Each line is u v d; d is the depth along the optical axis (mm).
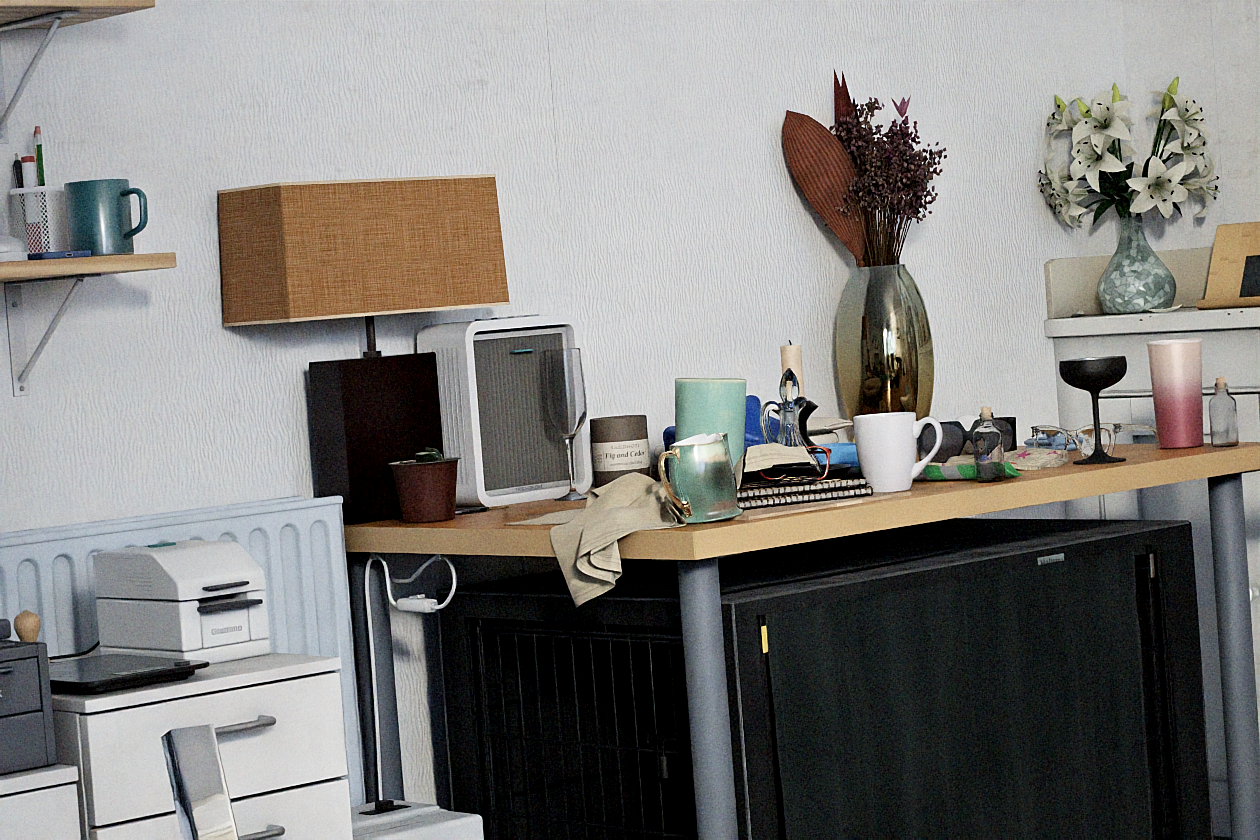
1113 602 4227
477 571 4427
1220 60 5314
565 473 4394
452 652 4150
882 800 3880
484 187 4234
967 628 4014
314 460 4231
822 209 4812
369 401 4138
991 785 4032
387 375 4160
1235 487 4358
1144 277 5208
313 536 4031
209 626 3484
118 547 3817
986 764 4027
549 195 4534
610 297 4614
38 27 3926
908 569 3966
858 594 3880
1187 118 5191
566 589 3962
